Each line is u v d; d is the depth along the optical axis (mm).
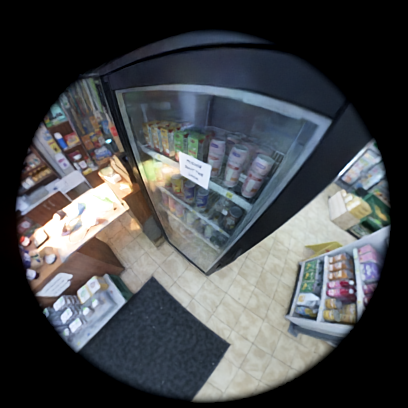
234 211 478
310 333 820
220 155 331
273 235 1866
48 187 1171
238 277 1430
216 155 330
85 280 855
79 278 785
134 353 820
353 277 764
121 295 942
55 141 953
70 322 679
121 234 1620
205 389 687
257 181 300
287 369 778
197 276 1401
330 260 1075
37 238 614
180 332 1011
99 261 906
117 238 1573
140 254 1484
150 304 1145
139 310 1088
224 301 1247
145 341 911
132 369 722
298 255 1669
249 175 308
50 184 1210
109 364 703
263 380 731
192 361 846
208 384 718
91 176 1508
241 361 863
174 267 1439
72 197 1405
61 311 615
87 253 790
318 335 735
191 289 1302
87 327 698
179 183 596
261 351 919
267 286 1373
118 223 1723
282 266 1548
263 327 1077
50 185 1198
